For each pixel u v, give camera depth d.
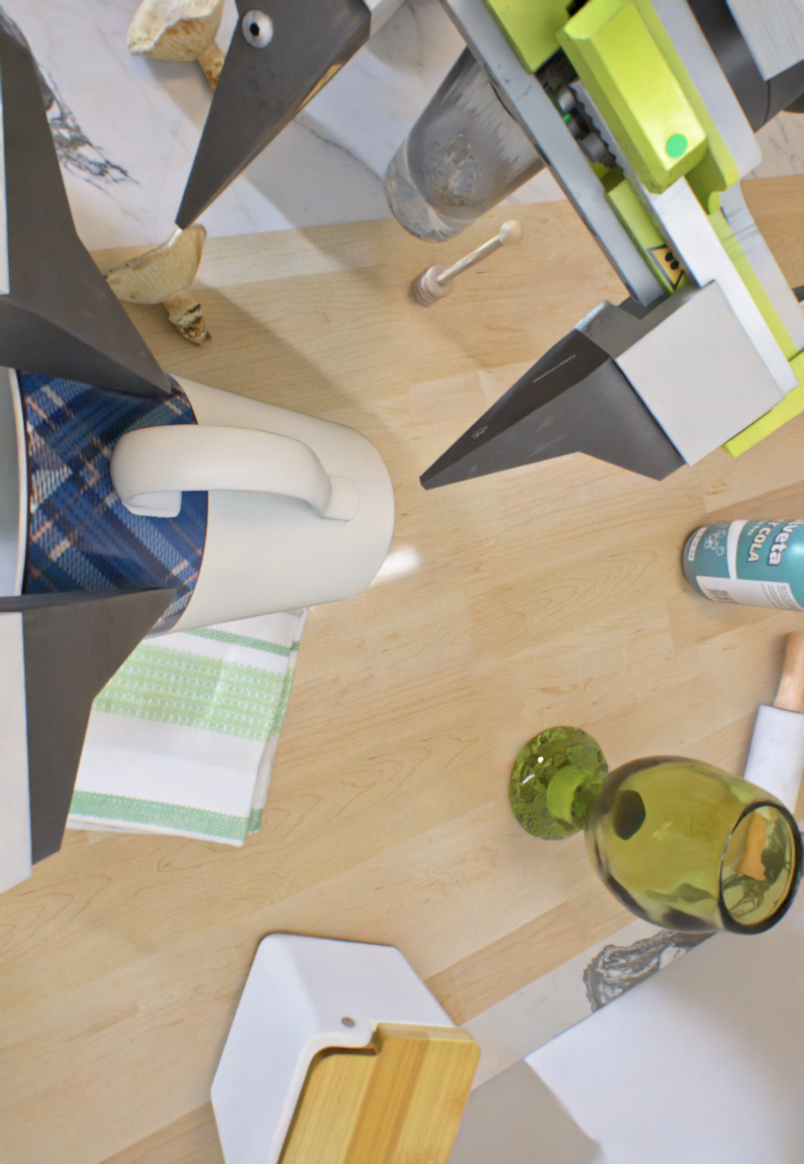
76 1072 0.417
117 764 0.400
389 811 0.487
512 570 0.513
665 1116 0.480
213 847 0.440
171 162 0.404
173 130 0.403
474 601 0.502
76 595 0.134
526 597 0.520
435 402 0.479
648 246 0.171
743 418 0.183
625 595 0.556
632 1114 0.487
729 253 0.173
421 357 0.472
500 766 0.521
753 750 0.607
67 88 0.380
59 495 0.141
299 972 0.413
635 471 0.193
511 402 0.201
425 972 0.508
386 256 0.458
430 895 0.505
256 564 0.186
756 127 0.156
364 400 0.459
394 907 0.494
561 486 0.525
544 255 0.505
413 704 0.489
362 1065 0.373
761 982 0.566
